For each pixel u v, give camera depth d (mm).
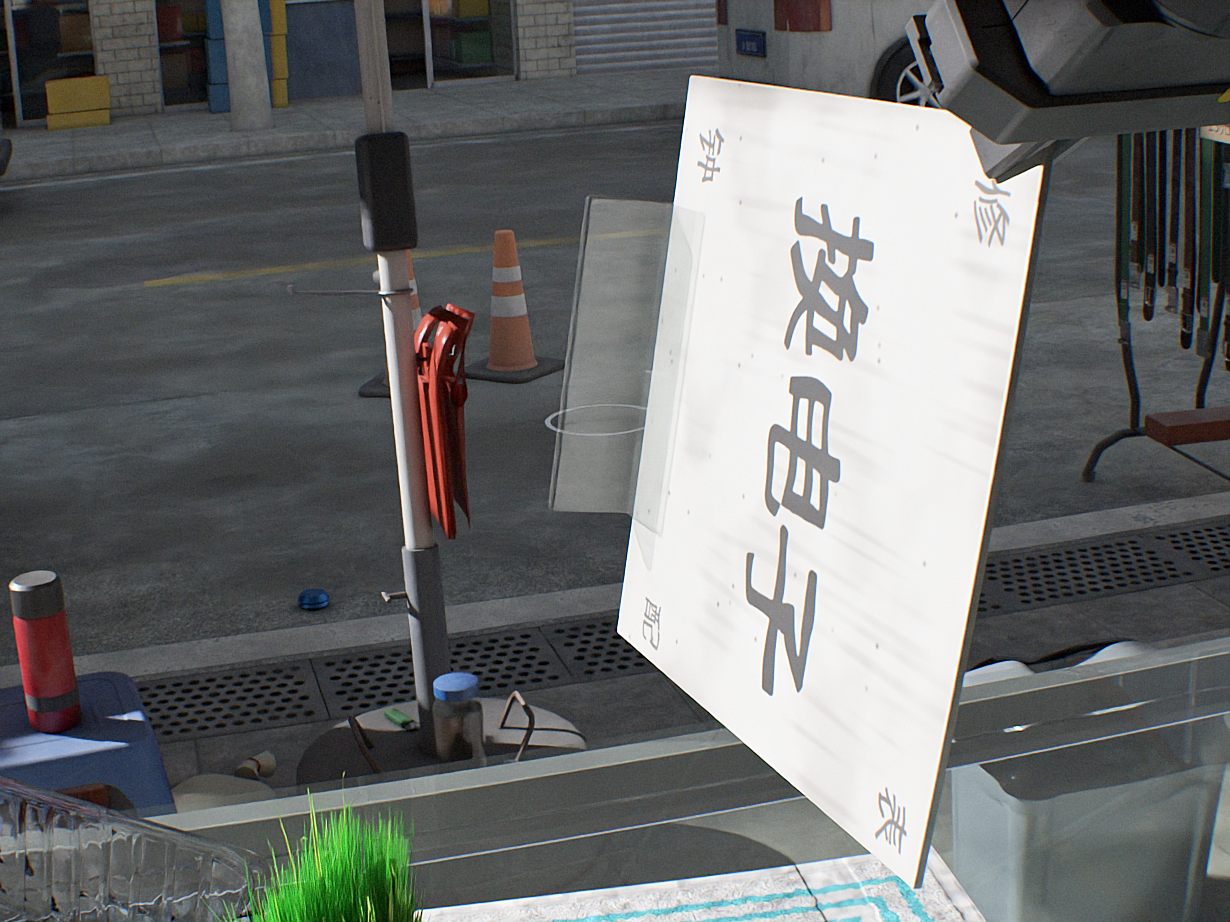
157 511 4669
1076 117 518
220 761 3214
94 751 2225
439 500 2670
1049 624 3570
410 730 2813
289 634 3787
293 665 3627
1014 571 3870
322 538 4381
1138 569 3826
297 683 3551
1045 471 4530
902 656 643
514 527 4373
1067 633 3518
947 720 615
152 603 4014
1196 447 4643
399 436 2654
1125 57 491
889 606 652
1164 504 4220
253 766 3038
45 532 4554
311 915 600
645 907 799
